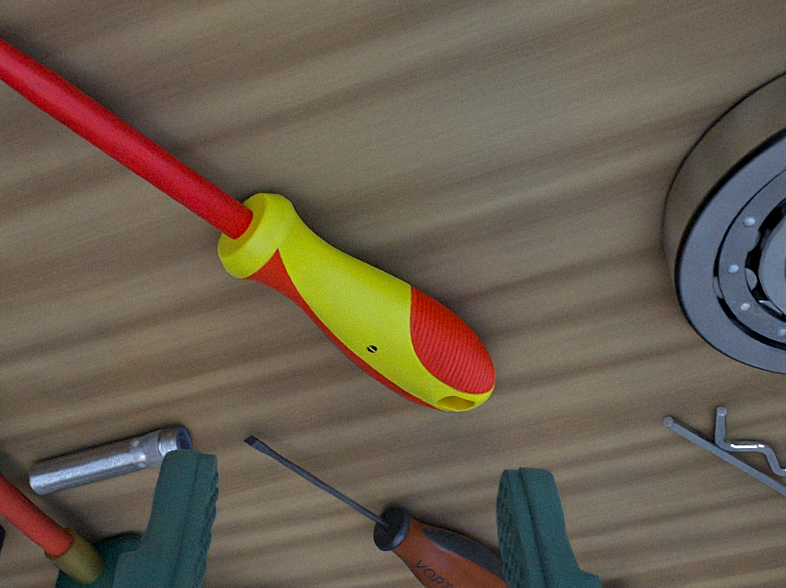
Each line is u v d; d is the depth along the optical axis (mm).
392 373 311
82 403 366
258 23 256
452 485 405
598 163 289
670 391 363
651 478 403
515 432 380
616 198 298
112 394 362
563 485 406
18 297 326
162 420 373
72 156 286
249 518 422
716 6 254
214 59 263
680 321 337
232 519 422
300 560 446
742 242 285
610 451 389
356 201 298
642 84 270
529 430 379
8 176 291
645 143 284
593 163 289
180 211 301
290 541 435
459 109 275
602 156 287
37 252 312
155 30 257
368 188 295
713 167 272
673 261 291
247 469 396
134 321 335
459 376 316
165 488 218
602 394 364
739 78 269
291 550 440
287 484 404
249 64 265
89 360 349
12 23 256
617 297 328
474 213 302
